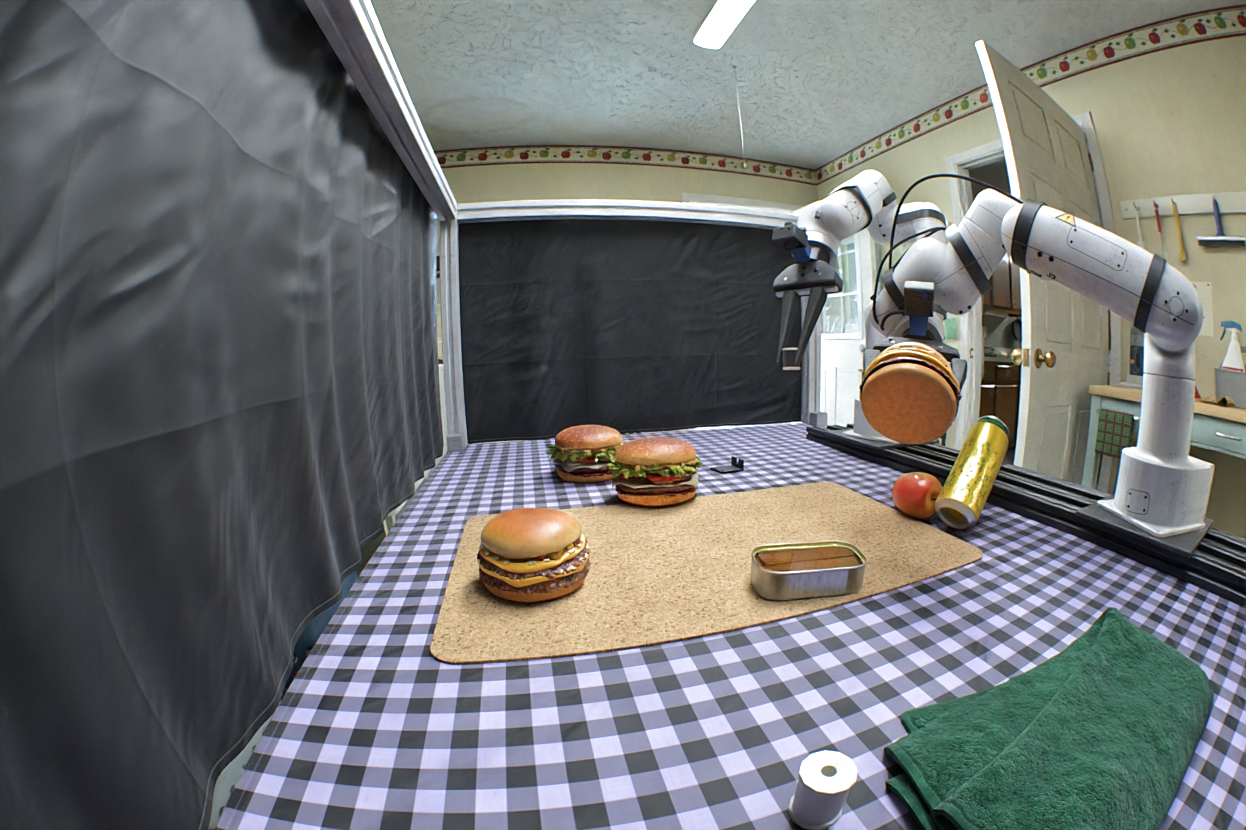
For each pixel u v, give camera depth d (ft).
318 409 1.328
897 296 1.967
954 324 7.568
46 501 0.283
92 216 0.346
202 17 0.410
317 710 0.782
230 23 0.506
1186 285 0.691
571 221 3.647
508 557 1.284
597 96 7.779
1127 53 2.249
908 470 2.419
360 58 1.139
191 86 0.472
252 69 0.688
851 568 1.218
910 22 4.336
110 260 0.405
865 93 6.818
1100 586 0.957
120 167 0.373
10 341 0.213
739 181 10.991
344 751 0.683
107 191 0.363
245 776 0.542
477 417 3.753
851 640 1.036
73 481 0.351
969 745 0.539
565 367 3.850
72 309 0.343
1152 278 0.789
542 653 1.062
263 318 0.981
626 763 0.724
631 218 3.644
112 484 0.441
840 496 2.117
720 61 6.426
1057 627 0.856
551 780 0.682
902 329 1.961
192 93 0.483
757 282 4.015
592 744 0.775
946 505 1.563
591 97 7.810
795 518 1.883
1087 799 0.291
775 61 6.242
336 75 1.152
